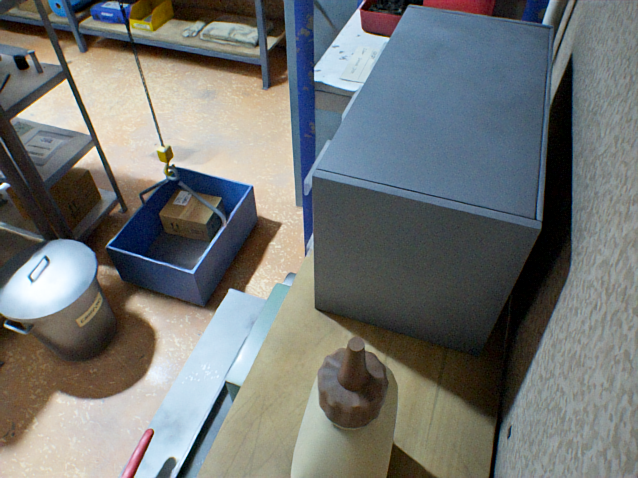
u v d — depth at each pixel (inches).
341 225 13.78
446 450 14.10
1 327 85.57
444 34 18.34
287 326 16.93
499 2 47.32
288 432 14.44
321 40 76.53
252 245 98.92
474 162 13.15
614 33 13.25
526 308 15.41
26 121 94.55
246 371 32.29
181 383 46.24
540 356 12.31
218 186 98.81
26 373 79.65
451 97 15.35
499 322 17.05
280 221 103.55
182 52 154.31
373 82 15.95
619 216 9.33
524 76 16.26
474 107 14.97
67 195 91.67
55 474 69.08
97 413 75.20
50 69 80.28
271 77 143.84
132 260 84.55
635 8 11.82
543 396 11.16
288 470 13.72
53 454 70.96
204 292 86.53
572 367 9.75
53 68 80.51
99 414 75.10
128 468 38.39
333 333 16.74
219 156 118.45
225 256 91.37
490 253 12.58
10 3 68.31
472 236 12.38
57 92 138.25
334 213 13.52
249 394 15.24
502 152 13.46
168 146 78.67
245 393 15.26
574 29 19.91
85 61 150.46
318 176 12.77
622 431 6.94
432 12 19.68
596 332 8.96
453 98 15.31
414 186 12.48
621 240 8.91
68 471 69.38
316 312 17.32
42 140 89.74
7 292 69.04
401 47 17.61
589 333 9.30
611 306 8.57
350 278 15.41
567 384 9.77
